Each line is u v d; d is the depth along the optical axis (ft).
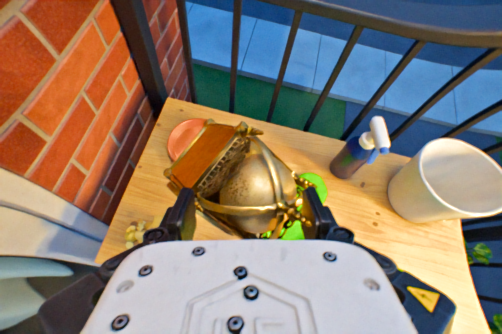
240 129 0.692
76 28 1.542
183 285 0.296
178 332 0.248
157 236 0.446
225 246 0.351
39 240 1.895
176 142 2.157
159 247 0.352
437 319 0.342
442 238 2.061
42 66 1.387
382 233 2.032
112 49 1.901
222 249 0.346
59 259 2.177
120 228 1.867
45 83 1.437
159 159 2.102
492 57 1.588
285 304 0.277
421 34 1.449
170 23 2.741
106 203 2.363
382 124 1.675
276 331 0.247
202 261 0.328
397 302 0.287
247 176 0.600
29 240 1.815
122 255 0.430
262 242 0.358
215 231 1.920
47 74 1.441
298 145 2.273
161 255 0.339
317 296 0.283
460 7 1.477
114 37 1.913
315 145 2.289
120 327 0.255
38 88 1.410
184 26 1.828
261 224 0.611
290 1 1.447
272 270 0.314
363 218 2.066
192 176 0.736
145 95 2.630
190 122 2.199
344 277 0.308
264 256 0.334
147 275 0.311
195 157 0.817
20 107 1.347
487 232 3.726
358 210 2.088
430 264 1.972
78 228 2.093
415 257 1.982
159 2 2.400
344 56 1.756
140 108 2.577
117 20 1.874
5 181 1.398
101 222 2.426
